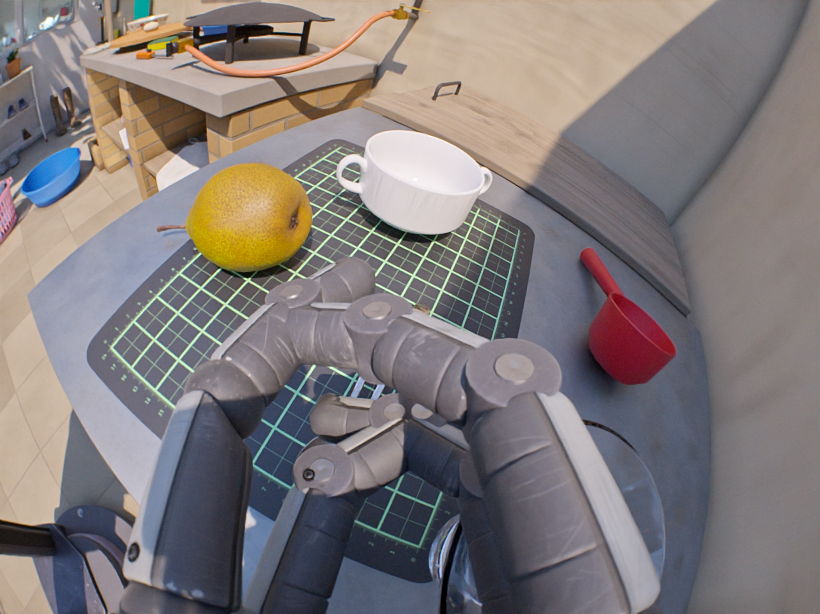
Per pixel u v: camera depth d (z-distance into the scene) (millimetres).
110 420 133
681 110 476
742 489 172
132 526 527
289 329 76
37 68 818
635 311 269
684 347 332
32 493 404
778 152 260
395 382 67
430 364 61
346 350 73
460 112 523
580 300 311
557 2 469
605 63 517
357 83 793
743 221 357
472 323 249
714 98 399
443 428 89
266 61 614
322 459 81
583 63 547
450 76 740
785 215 241
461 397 57
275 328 74
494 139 480
